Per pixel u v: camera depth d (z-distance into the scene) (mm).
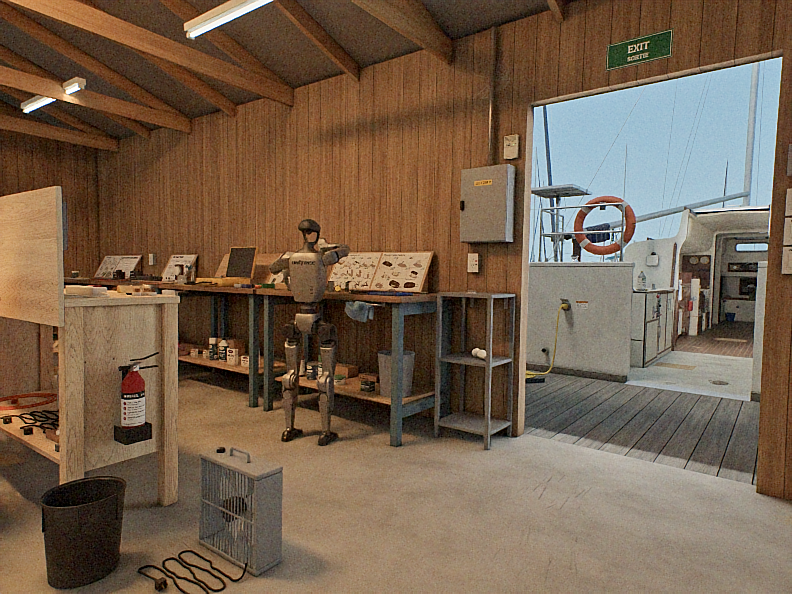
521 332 3143
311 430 3229
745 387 4783
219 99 4644
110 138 6078
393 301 2875
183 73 4365
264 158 4545
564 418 3606
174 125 5080
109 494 1826
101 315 1962
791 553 1922
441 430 3272
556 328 5080
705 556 1877
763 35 2376
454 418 3199
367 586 1647
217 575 1699
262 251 4607
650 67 2654
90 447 1956
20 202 2009
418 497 2294
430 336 3530
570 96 2936
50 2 2892
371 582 1668
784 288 2353
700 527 2090
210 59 3667
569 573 1743
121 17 3894
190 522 2047
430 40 3147
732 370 5647
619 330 4957
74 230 6335
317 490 2351
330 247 3123
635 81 2708
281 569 1734
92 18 3059
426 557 1818
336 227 4040
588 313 5128
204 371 5051
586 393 4387
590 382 4844
